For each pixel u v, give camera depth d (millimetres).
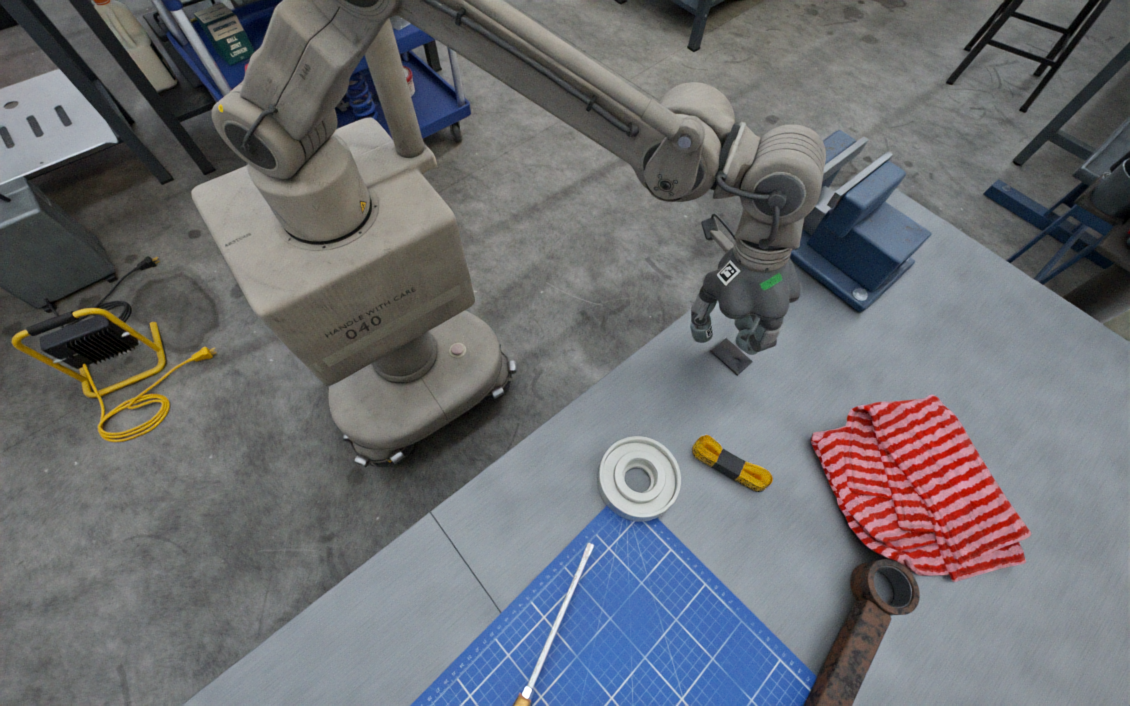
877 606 524
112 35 1582
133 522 1414
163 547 1386
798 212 467
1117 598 564
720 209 2045
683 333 710
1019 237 2025
